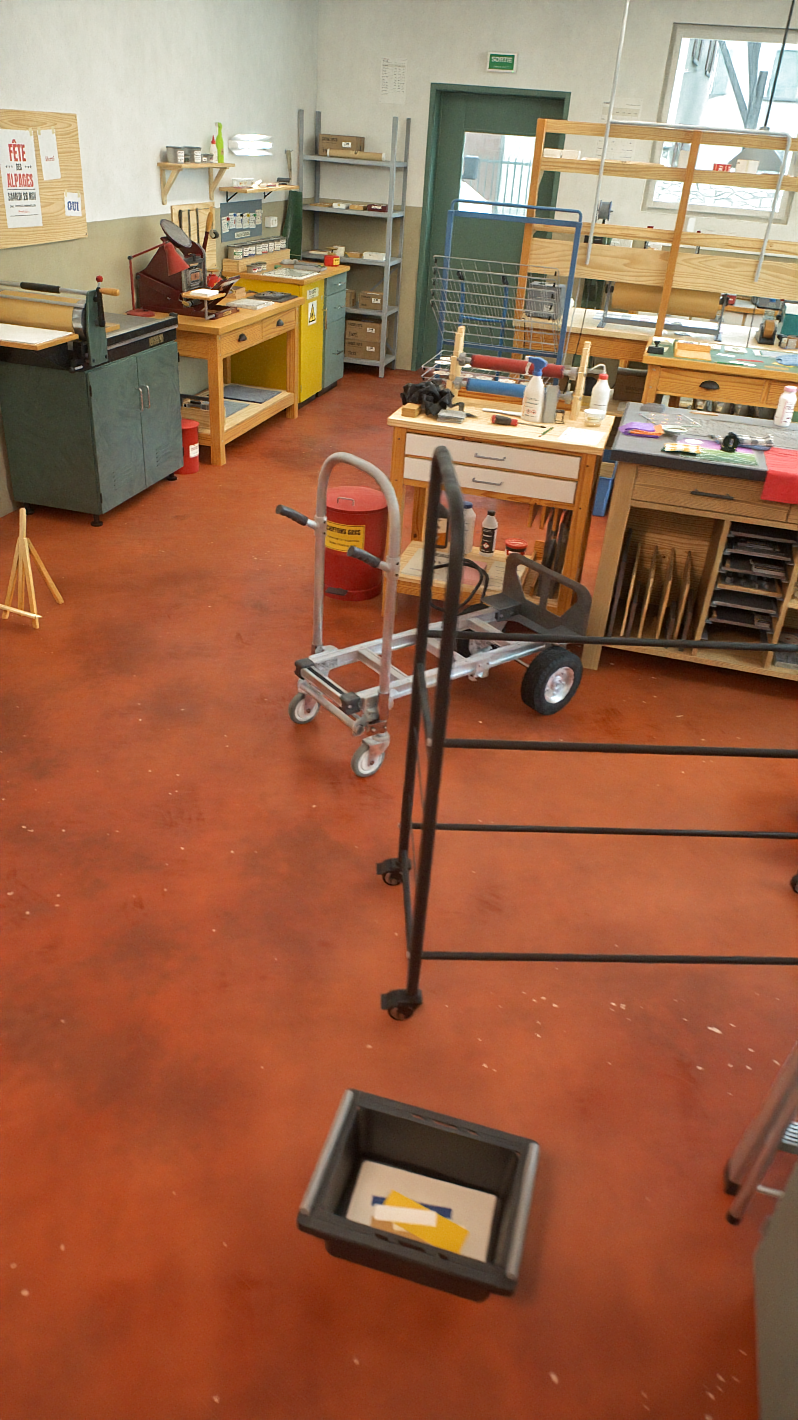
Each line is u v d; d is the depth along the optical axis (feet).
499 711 11.701
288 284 21.625
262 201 23.261
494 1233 6.115
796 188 16.564
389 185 24.423
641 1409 5.329
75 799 9.663
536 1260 5.998
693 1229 6.239
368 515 13.467
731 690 12.557
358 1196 6.227
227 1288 5.732
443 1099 6.952
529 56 23.480
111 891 8.565
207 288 18.984
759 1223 6.305
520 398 13.277
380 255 25.550
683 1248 6.127
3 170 14.399
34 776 9.946
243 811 9.679
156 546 15.408
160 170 18.612
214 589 14.159
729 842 9.778
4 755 10.229
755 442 11.543
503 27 23.335
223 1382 5.305
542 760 10.840
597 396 12.713
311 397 24.009
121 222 17.717
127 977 7.730
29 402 15.108
